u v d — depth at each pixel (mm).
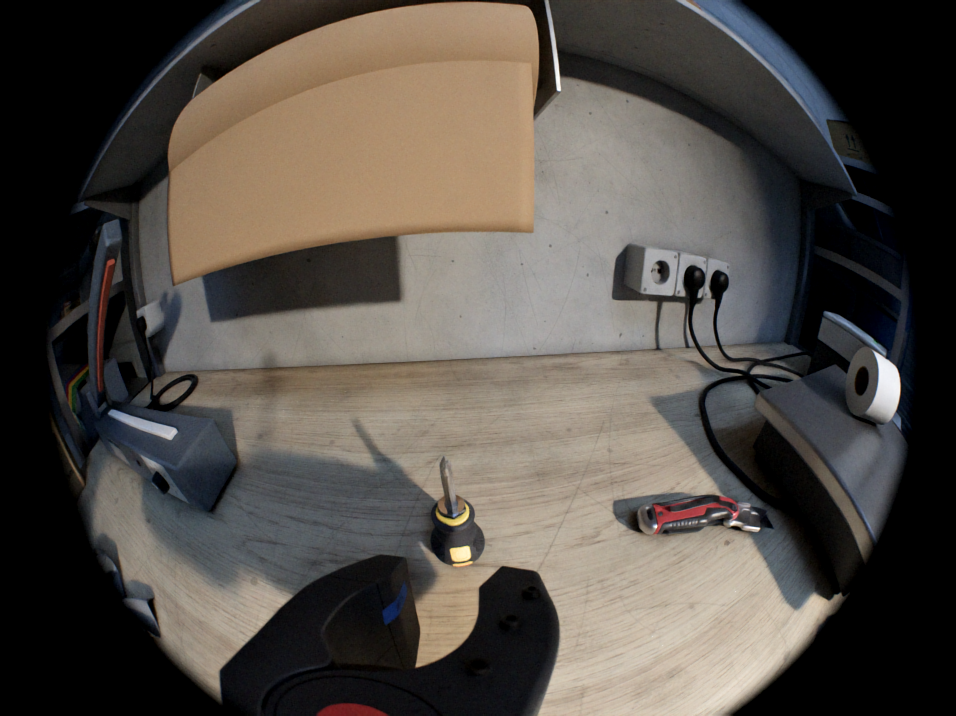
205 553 124
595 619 127
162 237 294
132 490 123
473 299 443
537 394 392
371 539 196
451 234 398
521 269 429
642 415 336
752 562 117
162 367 415
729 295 471
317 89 127
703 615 97
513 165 176
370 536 198
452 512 154
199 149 118
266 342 437
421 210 186
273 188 160
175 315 377
